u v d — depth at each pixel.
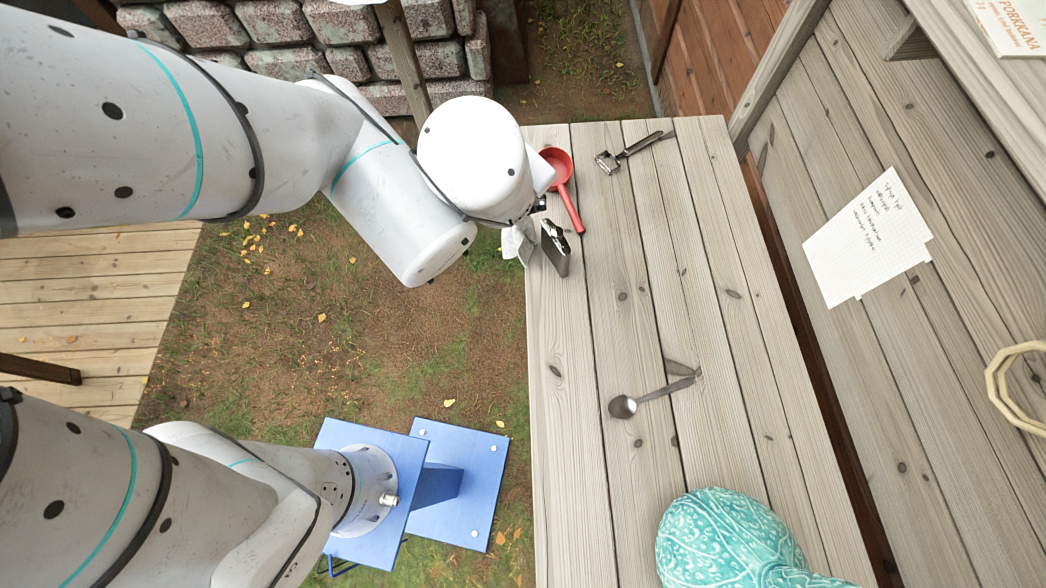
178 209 0.235
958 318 0.485
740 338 0.738
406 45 1.287
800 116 0.744
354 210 0.370
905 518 0.566
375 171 0.359
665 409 0.691
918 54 0.410
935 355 0.513
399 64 1.345
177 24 1.689
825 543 0.602
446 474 1.182
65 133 0.172
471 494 1.398
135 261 1.874
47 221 0.187
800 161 0.750
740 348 0.730
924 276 0.522
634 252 0.821
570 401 0.703
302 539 0.355
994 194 0.439
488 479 1.415
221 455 0.381
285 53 1.838
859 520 0.878
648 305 0.771
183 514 0.245
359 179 0.359
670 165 0.910
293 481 0.390
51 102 0.167
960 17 0.321
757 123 0.883
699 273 0.795
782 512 0.621
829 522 0.613
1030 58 0.299
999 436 0.446
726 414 0.683
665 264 0.806
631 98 2.164
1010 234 0.426
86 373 1.655
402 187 0.363
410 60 1.334
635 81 2.208
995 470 0.451
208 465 0.287
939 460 0.514
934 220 0.505
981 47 0.306
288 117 0.278
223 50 1.850
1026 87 0.287
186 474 0.256
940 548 0.518
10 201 0.164
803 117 0.736
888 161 0.566
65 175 0.177
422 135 0.338
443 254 0.377
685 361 0.724
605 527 0.622
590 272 0.806
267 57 1.846
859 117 0.612
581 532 0.621
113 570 0.204
